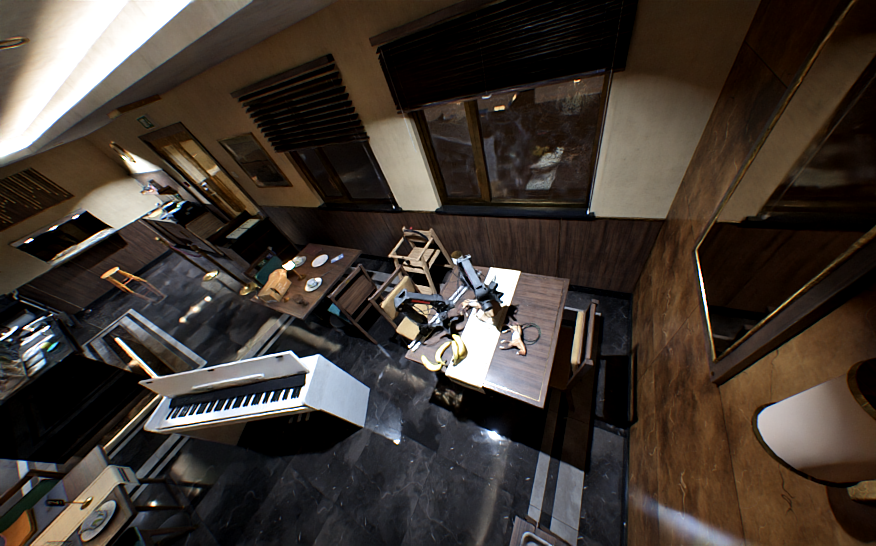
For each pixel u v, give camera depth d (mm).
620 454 1648
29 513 1645
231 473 2241
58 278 4899
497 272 1971
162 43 1205
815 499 459
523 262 2520
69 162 4821
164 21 1249
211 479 2253
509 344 1514
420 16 1399
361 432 2177
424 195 2403
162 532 1829
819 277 493
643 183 1569
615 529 1445
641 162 1491
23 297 4549
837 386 317
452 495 1737
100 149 5086
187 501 2182
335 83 1871
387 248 3390
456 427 2007
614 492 1542
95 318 4971
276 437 2351
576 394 1938
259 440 2376
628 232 1835
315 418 2373
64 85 2167
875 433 281
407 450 1992
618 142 1463
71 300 5063
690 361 1004
